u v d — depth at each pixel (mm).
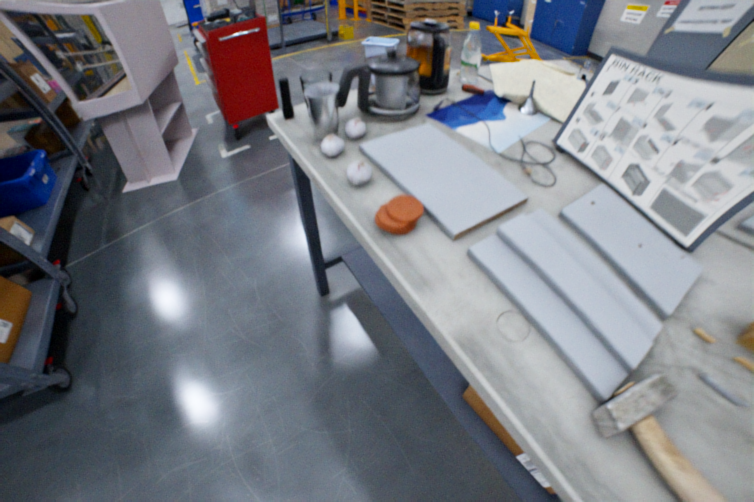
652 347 431
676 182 568
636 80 619
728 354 415
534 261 516
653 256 536
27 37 1329
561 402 395
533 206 647
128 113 1779
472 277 537
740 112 503
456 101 950
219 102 2230
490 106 936
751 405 368
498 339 465
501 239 567
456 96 975
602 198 646
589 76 1266
